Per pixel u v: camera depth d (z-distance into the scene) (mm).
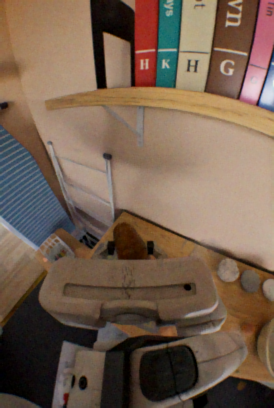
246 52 50
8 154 487
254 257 435
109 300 104
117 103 123
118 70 257
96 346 63
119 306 88
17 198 614
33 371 455
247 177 281
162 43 73
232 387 386
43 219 840
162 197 501
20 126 551
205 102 85
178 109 101
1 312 753
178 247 545
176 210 508
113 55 231
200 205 428
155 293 112
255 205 311
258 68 53
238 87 72
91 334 806
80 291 109
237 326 296
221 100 78
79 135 501
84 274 126
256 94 67
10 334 632
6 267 1118
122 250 185
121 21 112
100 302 99
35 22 181
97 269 134
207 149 298
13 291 947
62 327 812
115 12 94
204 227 486
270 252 371
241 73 63
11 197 577
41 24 187
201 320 90
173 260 149
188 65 79
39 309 886
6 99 411
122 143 424
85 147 534
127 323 103
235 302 360
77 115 429
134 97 111
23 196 647
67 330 800
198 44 63
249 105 69
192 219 493
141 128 347
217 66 69
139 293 112
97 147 497
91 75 293
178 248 542
